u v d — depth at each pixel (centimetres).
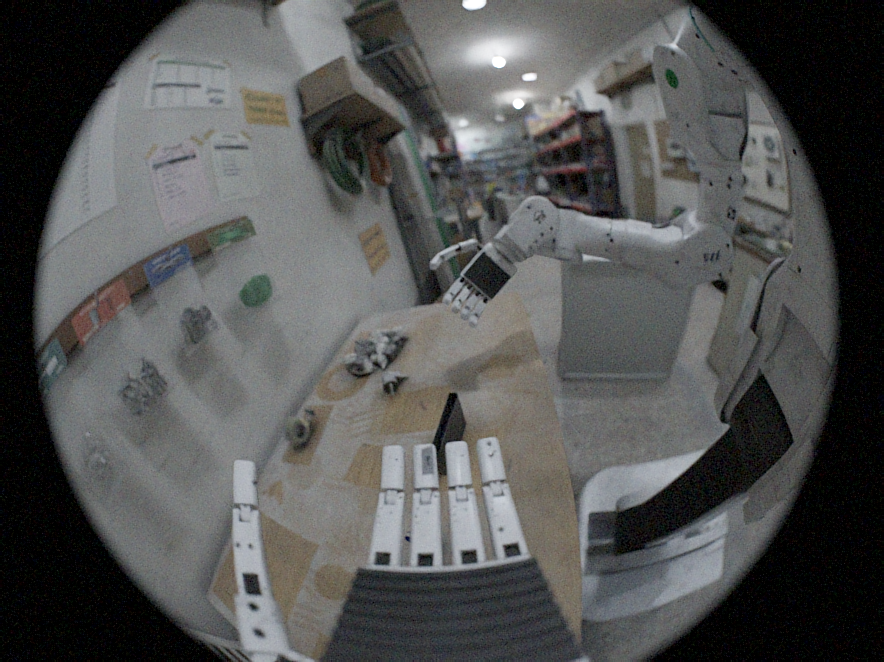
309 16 47.4
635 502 32.1
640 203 326.0
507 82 372.1
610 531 45.5
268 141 51.4
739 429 11.4
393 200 152.1
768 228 58.8
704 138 11.6
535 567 5.5
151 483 13.9
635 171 298.7
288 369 58.4
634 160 288.7
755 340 10.8
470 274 45.2
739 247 57.1
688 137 14.6
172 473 19.5
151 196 20.4
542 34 169.4
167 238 26.3
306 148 70.0
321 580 19.3
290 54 48.4
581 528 42.8
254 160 47.6
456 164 506.7
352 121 85.0
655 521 21.7
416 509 10.5
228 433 35.9
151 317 23.3
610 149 307.6
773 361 7.8
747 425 10.0
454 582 5.4
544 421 39.0
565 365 132.9
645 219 338.8
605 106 272.8
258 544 5.7
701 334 116.7
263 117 46.9
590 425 104.8
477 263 44.9
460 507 10.4
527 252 39.9
